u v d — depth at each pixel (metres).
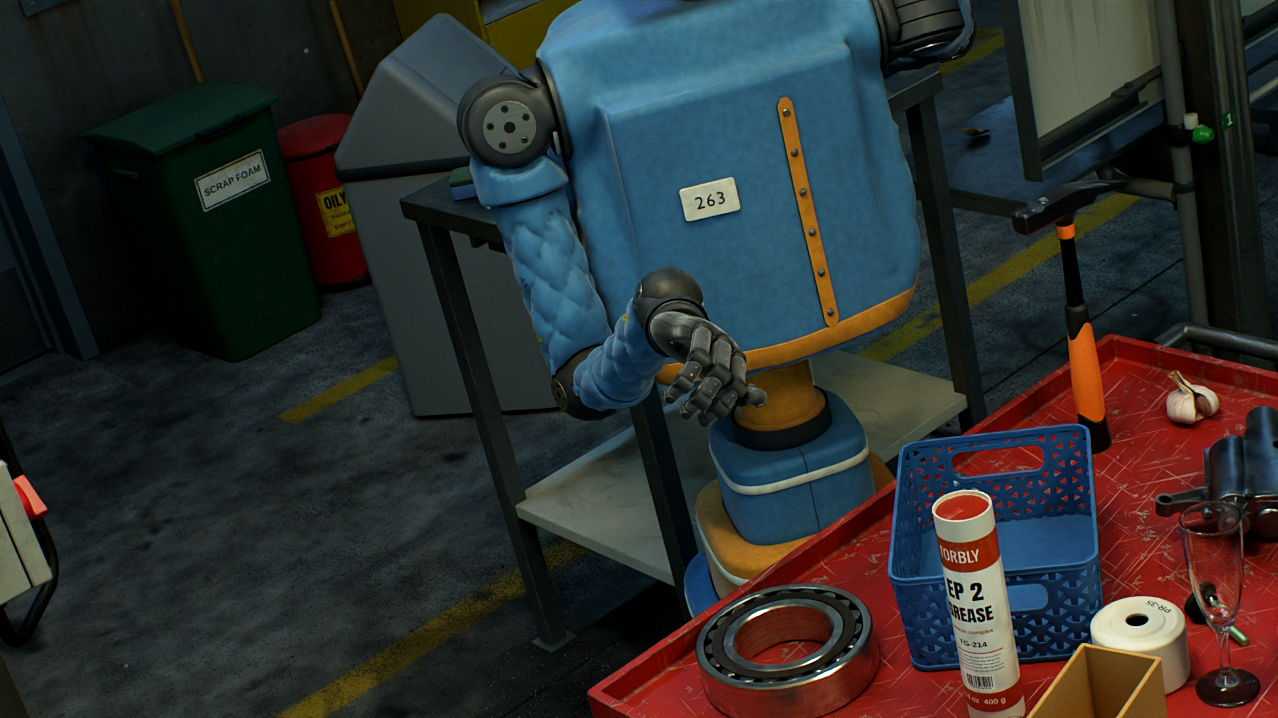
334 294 5.213
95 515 4.322
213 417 4.662
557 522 3.224
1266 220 4.356
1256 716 1.728
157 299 5.289
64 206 5.060
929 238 3.198
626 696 1.969
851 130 2.241
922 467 2.087
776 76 2.188
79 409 4.891
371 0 5.523
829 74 2.202
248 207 4.838
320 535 4.005
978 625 1.744
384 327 4.929
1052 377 2.319
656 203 2.227
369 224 4.163
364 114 4.033
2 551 2.034
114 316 5.217
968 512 1.711
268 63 5.356
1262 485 1.952
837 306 2.307
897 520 1.952
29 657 3.813
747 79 2.182
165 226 4.804
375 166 4.086
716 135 2.203
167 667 3.665
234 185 4.794
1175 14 3.258
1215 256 3.432
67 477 4.538
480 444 4.218
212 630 3.753
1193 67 3.280
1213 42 3.238
